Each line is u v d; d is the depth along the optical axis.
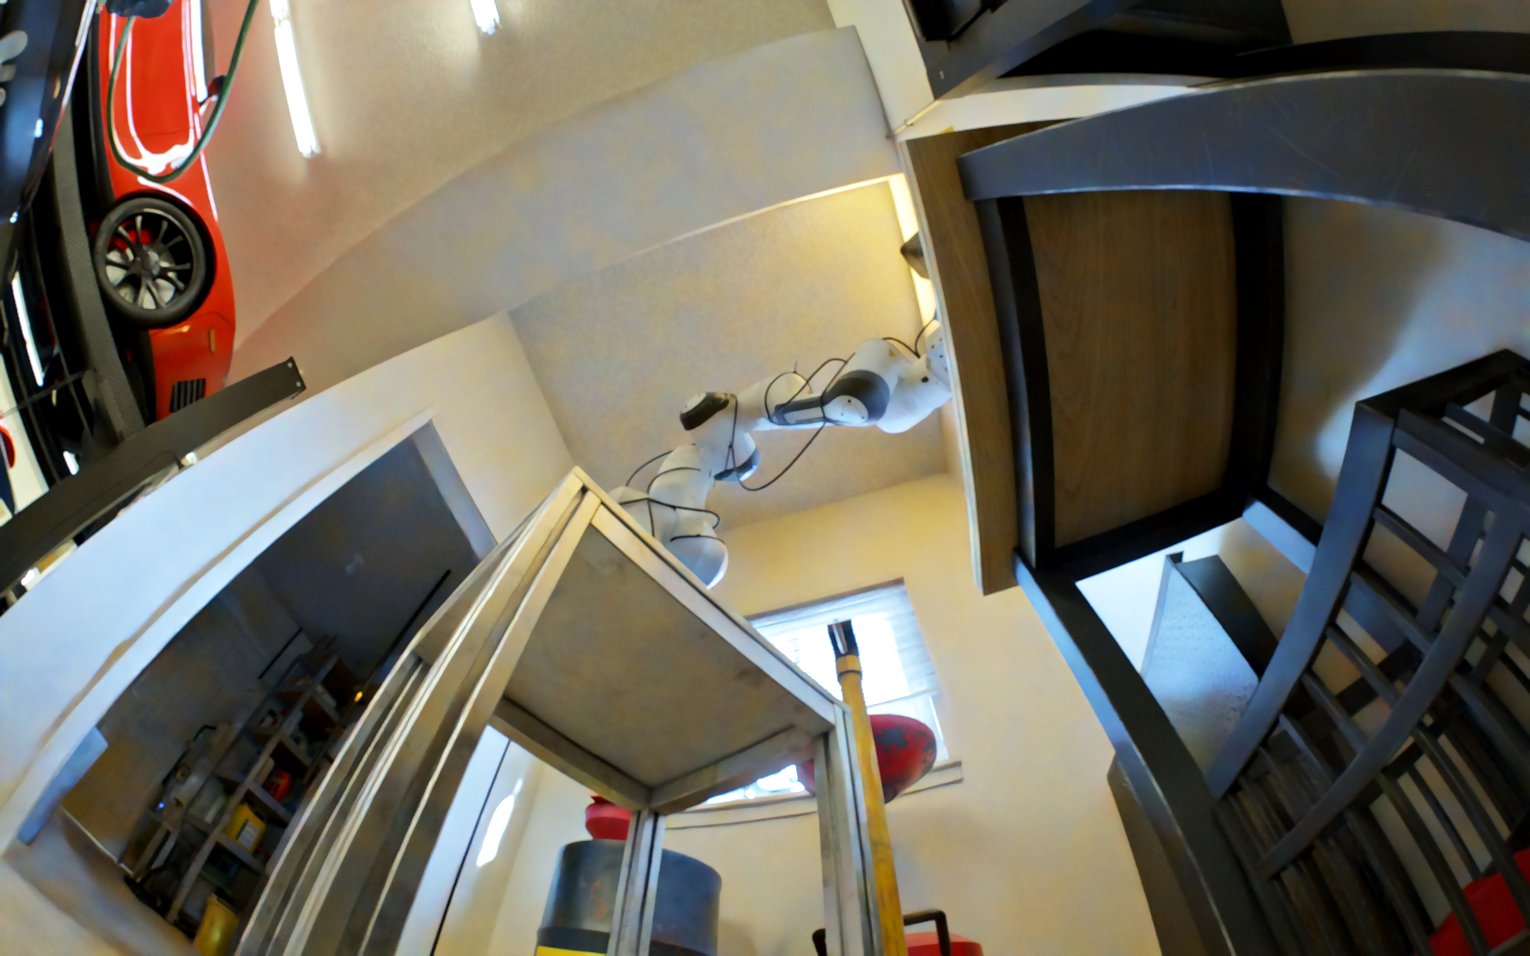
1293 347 0.451
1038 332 0.482
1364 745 0.126
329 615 2.940
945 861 1.187
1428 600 0.205
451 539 2.583
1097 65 0.353
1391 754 0.104
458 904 1.174
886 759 1.170
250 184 2.071
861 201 2.365
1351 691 0.246
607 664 0.588
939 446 2.983
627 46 1.977
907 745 1.185
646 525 0.830
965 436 0.609
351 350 2.368
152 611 0.616
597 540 0.460
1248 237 0.425
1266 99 0.102
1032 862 1.079
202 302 1.508
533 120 2.140
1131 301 0.512
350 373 2.431
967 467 0.638
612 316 2.654
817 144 1.969
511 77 2.013
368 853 0.149
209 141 1.834
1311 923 0.258
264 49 1.609
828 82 1.830
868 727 0.881
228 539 0.884
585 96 2.097
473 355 2.238
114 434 0.813
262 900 0.222
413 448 2.330
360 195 2.237
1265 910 0.163
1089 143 0.239
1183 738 0.734
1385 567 0.331
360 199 2.248
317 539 2.624
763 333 2.698
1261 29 0.220
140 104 0.802
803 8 1.883
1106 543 0.613
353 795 0.372
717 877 1.112
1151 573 1.001
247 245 2.271
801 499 3.156
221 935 0.789
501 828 1.535
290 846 0.281
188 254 1.317
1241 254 0.451
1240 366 0.525
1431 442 0.092
